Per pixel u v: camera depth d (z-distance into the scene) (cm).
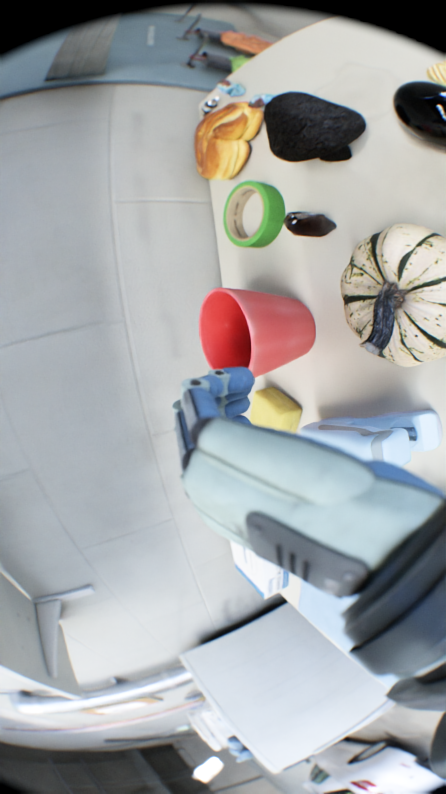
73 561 45.7
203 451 8.6
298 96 8.7
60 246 28.6
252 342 23.6
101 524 46.4
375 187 15.1
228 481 8.5
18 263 26.6
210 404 10.1
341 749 156.2
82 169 24.2
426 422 19.4
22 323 30.2
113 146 24.0
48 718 65.6
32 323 30.9
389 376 22.7
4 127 12.3
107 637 58.1
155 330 40.0
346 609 5.5
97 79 12.1
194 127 27.1
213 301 28.6
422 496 5.7
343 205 18.8
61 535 42.9
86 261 31.3
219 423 8.6
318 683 52.8
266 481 7.5
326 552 6.3
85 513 44.1
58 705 48.1
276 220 25.2
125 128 22.8
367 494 6.3
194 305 41.4
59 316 32.5
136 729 140.6
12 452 34.8
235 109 16.5
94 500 44.2
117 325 37.0
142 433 44.8
